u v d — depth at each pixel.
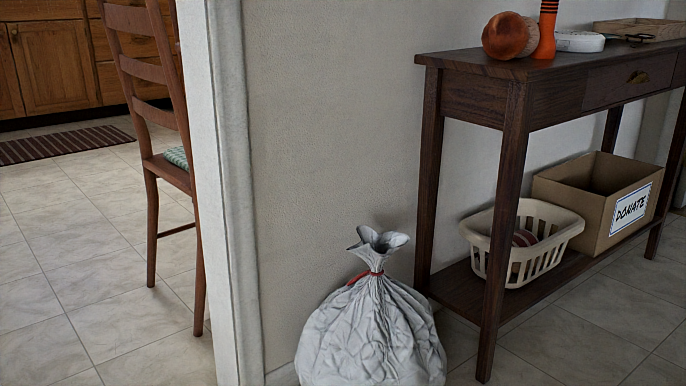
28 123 3.486
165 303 1.655
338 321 1.080
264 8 0.959
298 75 1.050
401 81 1.243
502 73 1.041
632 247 2.025
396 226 1.395
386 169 1.302
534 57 1.166
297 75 1.049
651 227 1.814
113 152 3.051
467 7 1.313
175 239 2.055
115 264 1.875
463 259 1.573
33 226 2.150
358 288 1.111
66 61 3.436
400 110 1.270
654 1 1.979
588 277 1.819
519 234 1.552
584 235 1.593
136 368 1.381
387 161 1.295
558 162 1.874
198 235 1.410
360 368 1.026
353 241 1.304
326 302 1.122
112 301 1.663
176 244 2.017
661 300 1.693
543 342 1.493
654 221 1.830
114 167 2.814
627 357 1.437
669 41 1.500
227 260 1.075
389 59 1.196
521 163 1.113
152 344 1.471
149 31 1.201
